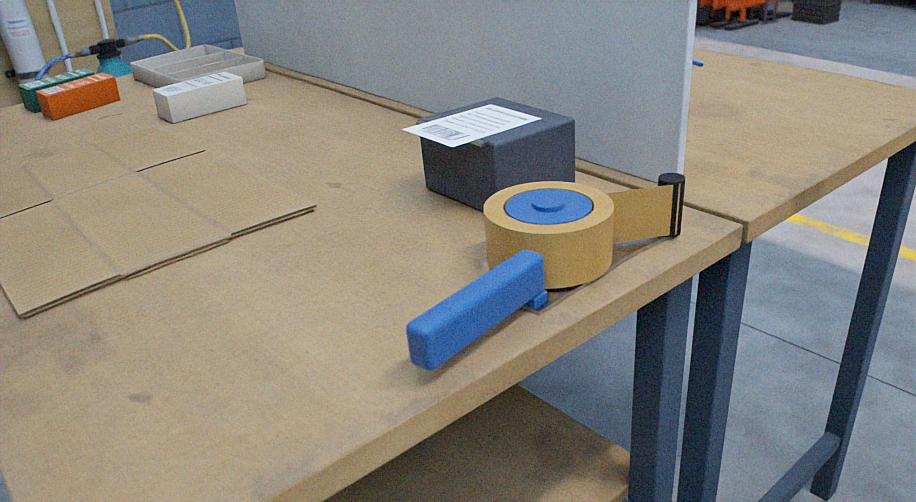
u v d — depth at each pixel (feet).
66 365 1.658
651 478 2.740
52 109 3.435
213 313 1.849
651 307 2.369
